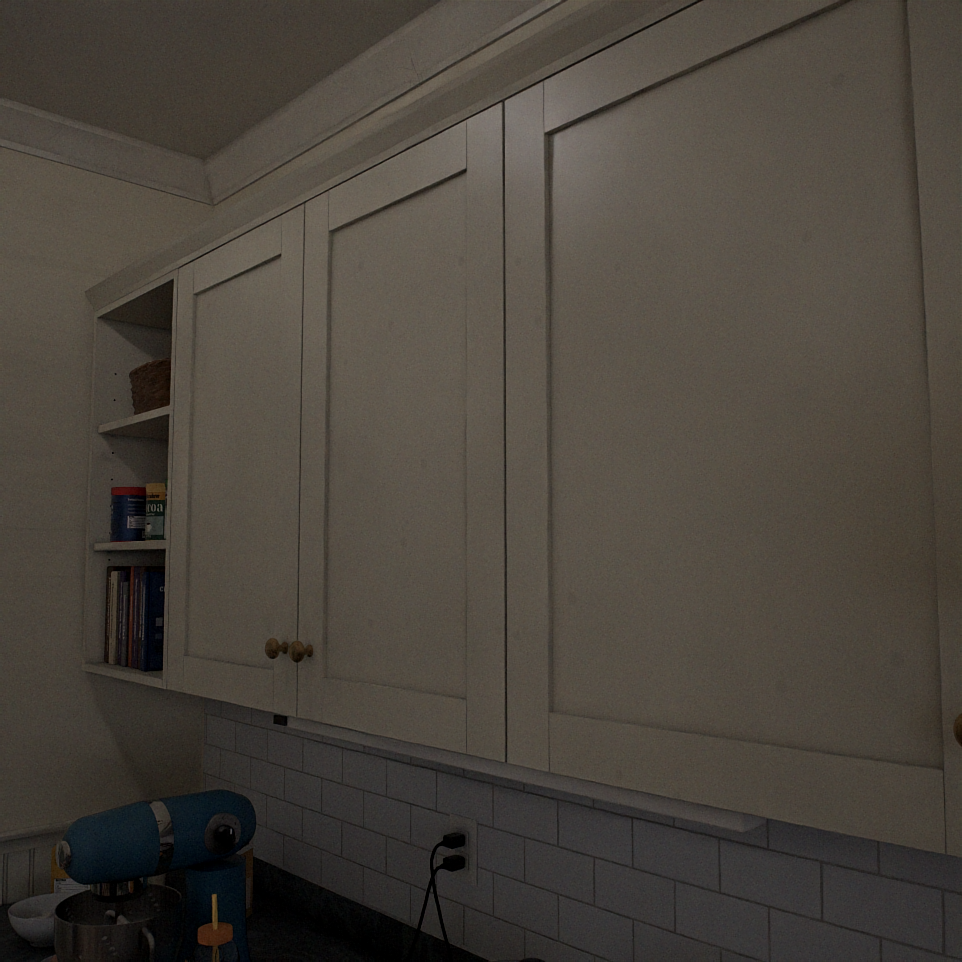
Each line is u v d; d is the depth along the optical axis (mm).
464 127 1270
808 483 884
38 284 2190
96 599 2171
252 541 1633
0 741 2068
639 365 1039
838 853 1158
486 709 1172
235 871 1608
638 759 999
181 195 2450
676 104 1022
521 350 1165
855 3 875
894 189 839
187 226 2466
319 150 2153
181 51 1913
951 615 775
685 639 974
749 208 948
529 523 1137
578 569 1087
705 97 995
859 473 848
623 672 1030
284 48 1906
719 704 940
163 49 1905
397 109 1941
